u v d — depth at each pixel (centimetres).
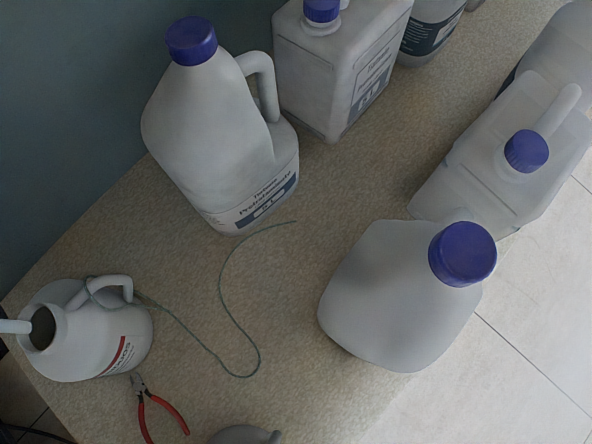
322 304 39.2
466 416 65.9
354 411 51.9
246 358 54.0
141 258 58.2
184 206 60.8
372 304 29.7
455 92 68.2
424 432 65.1
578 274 74.1
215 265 58.0
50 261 57.8
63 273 57.2
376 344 31.1
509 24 74.5
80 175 64.5
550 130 36.0
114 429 50.3
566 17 42.6
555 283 73.5
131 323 47.2
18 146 48.8
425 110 66.7
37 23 38.7
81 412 50.8
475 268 22.7
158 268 57.8
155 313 55.7
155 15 52.9
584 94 45.3
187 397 52.1
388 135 65.0
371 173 62.8
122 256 58.2
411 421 65.7
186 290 56.8
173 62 31.5
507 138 38.8
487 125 39.3
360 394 52.6
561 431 64.4
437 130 65.5
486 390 67.3
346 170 62.9
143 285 56.9
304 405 52.1
